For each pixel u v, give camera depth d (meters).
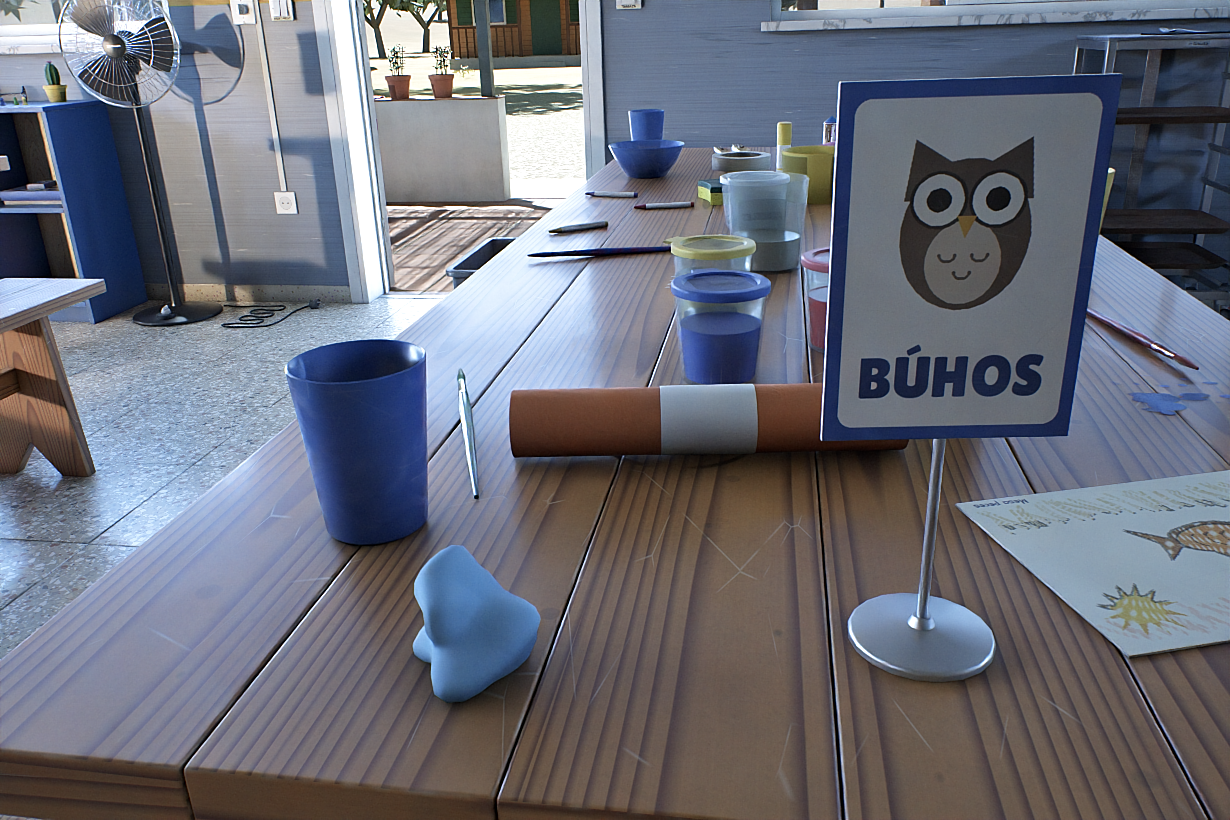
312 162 3.711
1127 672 0.411
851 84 0.346
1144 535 0.514
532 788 0.358
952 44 3.215
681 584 0.485
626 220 1.401
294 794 0.368
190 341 3.464
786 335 0.865
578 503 0.571
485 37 5.802
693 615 0.459
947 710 0.391
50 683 0.425
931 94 0.347
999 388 0.388
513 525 0.548
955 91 0.347
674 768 0.365
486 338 0.883
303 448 0.660
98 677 0.428
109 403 2.892
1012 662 0.419
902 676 0.412
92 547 2.071
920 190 0.360
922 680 0.409
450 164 6.072
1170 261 3.104
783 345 0.839
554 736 0.384
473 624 0.413
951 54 3.227
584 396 0.613
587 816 0.349
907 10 3.289
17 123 3.813
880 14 3.307
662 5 3.312
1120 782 0.352
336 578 0.501
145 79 3.694
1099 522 0.528
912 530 0.529
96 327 3.670
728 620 0.455
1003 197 0.360
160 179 3.834
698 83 3.386
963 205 0.361
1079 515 0.536
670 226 1.350
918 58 3.247
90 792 0.386
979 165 0.356
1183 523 0.525
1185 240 3.324
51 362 2.297
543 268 1.135
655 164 1.747
